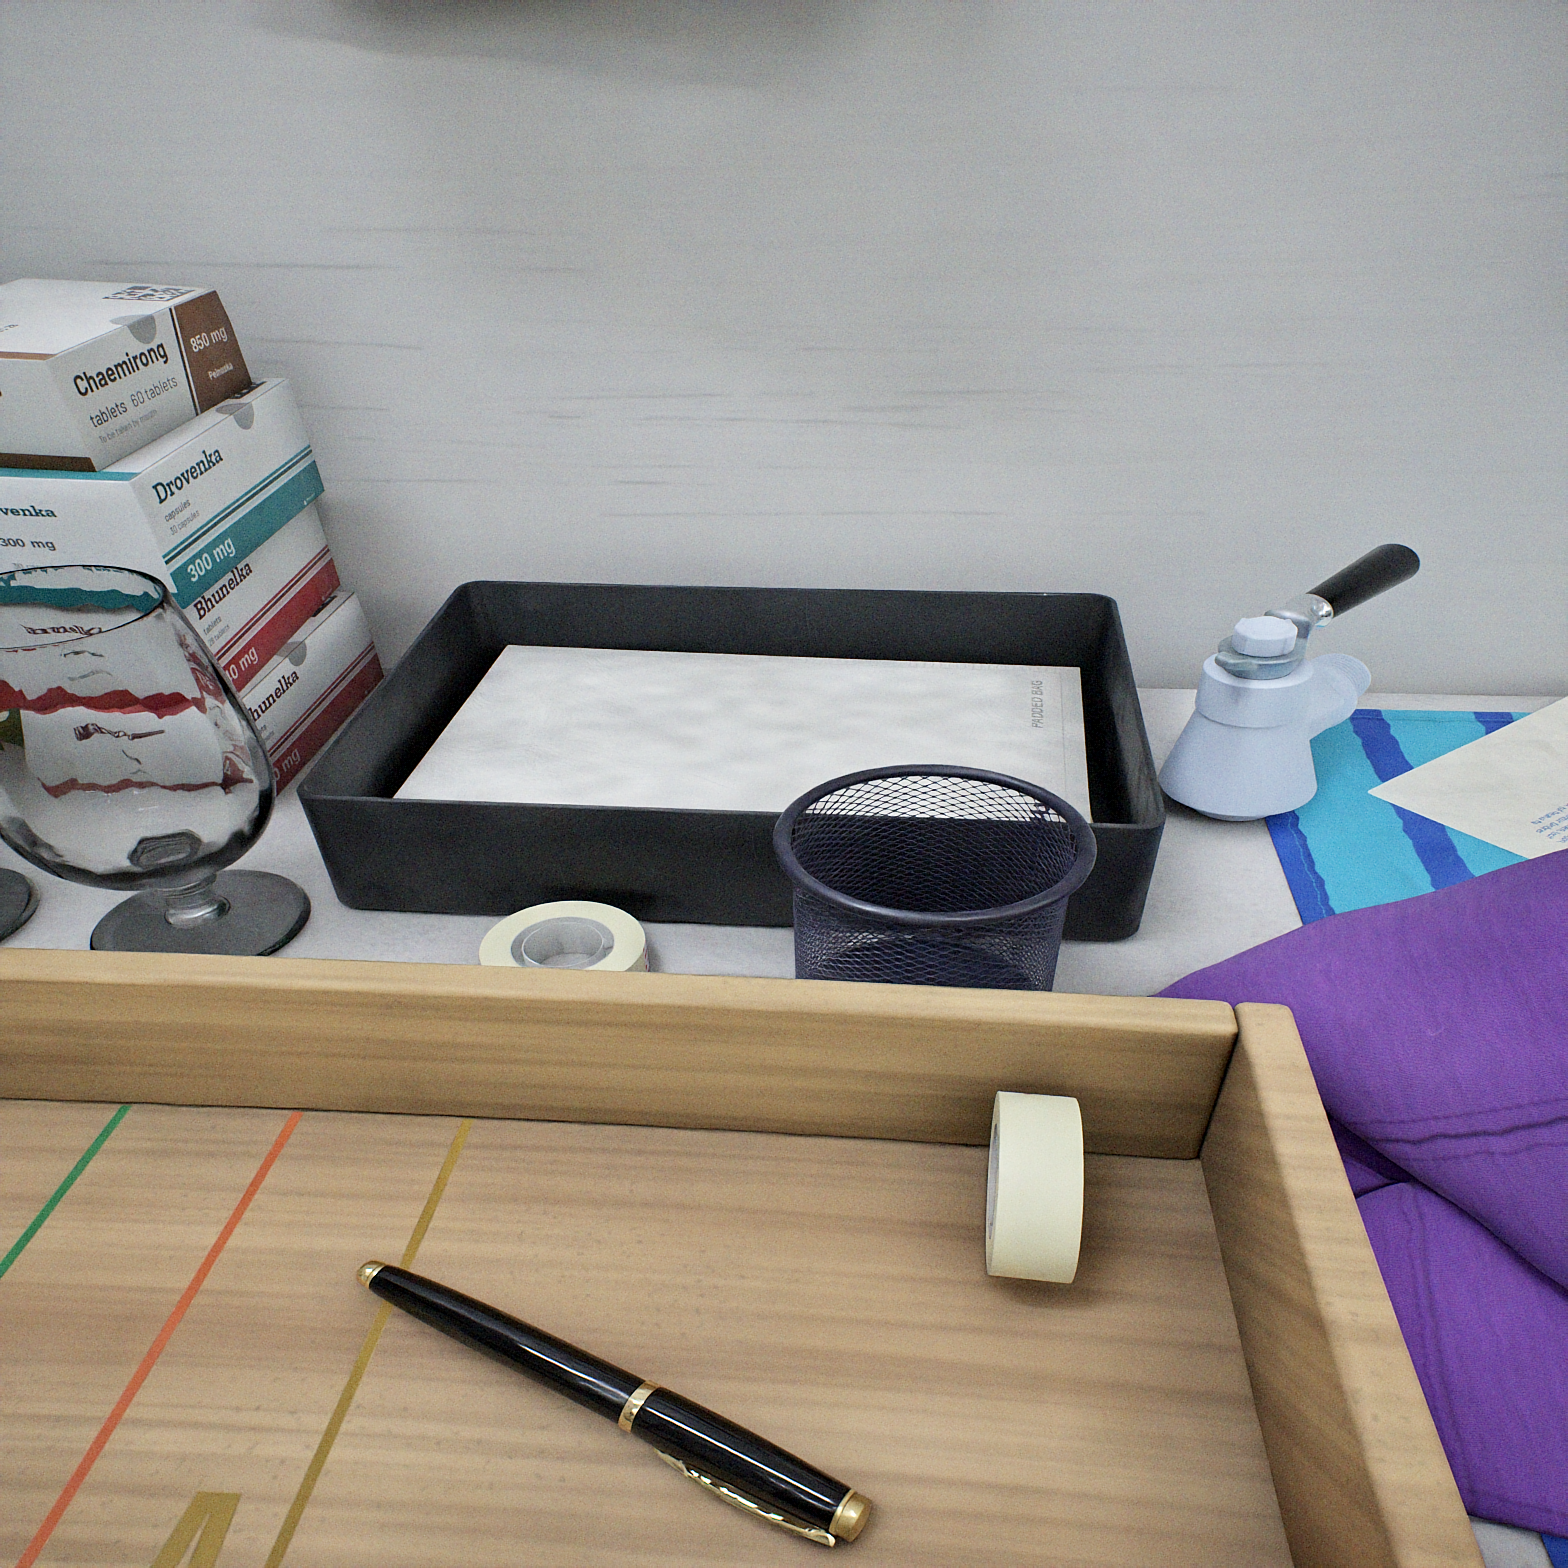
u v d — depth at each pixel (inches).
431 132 20.51
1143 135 19.69
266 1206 15.06
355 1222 14.84
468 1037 14.88
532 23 19.42
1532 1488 12.64
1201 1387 13.06
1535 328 21.14
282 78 20.23
